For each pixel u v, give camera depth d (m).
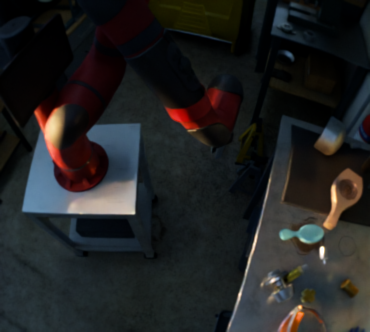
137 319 1.395
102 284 1.486
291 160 0.879
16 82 0.567
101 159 1.048
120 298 1.450
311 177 0.851
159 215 1.697
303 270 0.659
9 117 1.591
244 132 1.868
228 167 1.860
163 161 1.878
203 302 1.448
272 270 0.717
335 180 0.823
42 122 0.760
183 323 1.389
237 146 1.939
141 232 1.127
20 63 0.559
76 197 0.982
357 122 1.398
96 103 0.745
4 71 0.518
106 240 1.396
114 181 1.016
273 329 0.636
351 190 0.805
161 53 0.494
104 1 0.409
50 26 0.611
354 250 0.733
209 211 1.712
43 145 1.090
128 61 0.508
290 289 0.638
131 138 1.107
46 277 1.484
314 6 1.530
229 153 1.911
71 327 1.347
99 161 1.041
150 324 1.383
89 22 1.964
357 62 1.305
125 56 0.506
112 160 1.058
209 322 1.392
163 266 1.548
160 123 2.029
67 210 0.957
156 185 1.793
